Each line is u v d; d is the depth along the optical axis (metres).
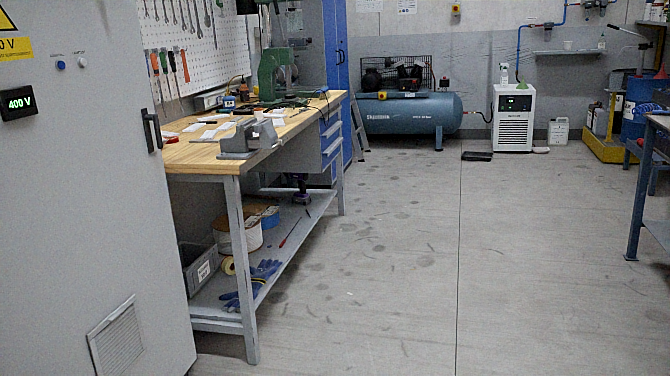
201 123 2.510
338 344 2.231
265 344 2.260
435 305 2.484
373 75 5.179
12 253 1.175
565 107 5.232
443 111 5.046
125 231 1.571
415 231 3.331
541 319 2.325
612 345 2.123
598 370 1.984
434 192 4.023
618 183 3.987
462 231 3.290
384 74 5.571
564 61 5.092
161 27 2.457
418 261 2.930
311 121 2.618
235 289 2.342
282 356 2.173
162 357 1.790
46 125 1.260
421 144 5.490
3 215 1.149
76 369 1.385
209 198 3.091
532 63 5.170
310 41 3.150
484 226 3.346
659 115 2.519
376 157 5.094
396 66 5.165
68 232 1.342
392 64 5.514
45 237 1.267
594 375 1.959
